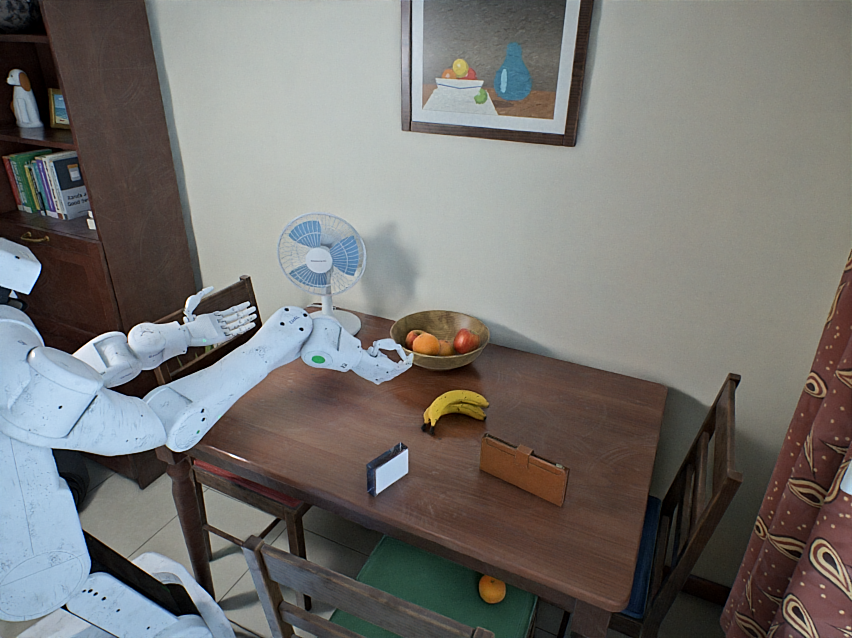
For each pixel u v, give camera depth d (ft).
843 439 2.181
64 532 3.223
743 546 5.698
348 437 4.535
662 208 4.765
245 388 3.576
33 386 2.351
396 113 5.457
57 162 6.543
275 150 6.245
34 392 2.350
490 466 4.144
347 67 5.487
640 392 5.168
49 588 3.280
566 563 3.494
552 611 5.953
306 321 3.922
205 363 5.779
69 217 6.803
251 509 7.143
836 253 4.355
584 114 4.736
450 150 5.370
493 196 5.368
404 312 6.365
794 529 2.428
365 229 6.147
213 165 6.720
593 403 5.003
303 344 3.993
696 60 4.251
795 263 4.502
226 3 5.780
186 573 4.956
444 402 4.664
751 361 4.948
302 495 4.381
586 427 4.698
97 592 3.622
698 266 4.825
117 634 3.835
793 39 3.959
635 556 3.552
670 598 4.063
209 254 7.353
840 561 2.084
